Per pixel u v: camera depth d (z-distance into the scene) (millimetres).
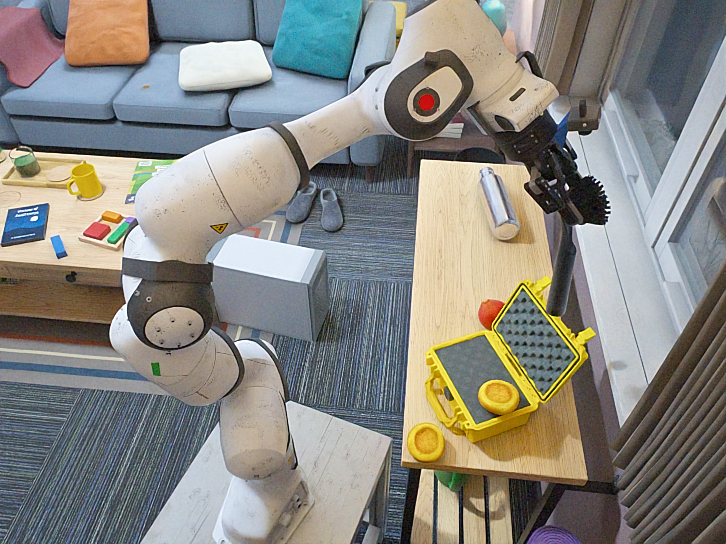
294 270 2039
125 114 2695
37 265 1891
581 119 708
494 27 692
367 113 787
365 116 793
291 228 2687
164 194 663
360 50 2645
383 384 2096
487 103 710
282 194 697
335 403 2042
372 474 1253
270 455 897
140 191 679
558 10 1513
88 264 1876
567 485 1144
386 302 2370
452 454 1118
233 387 895
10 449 1924
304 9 2746
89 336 2250
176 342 699
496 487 1581
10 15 2899
